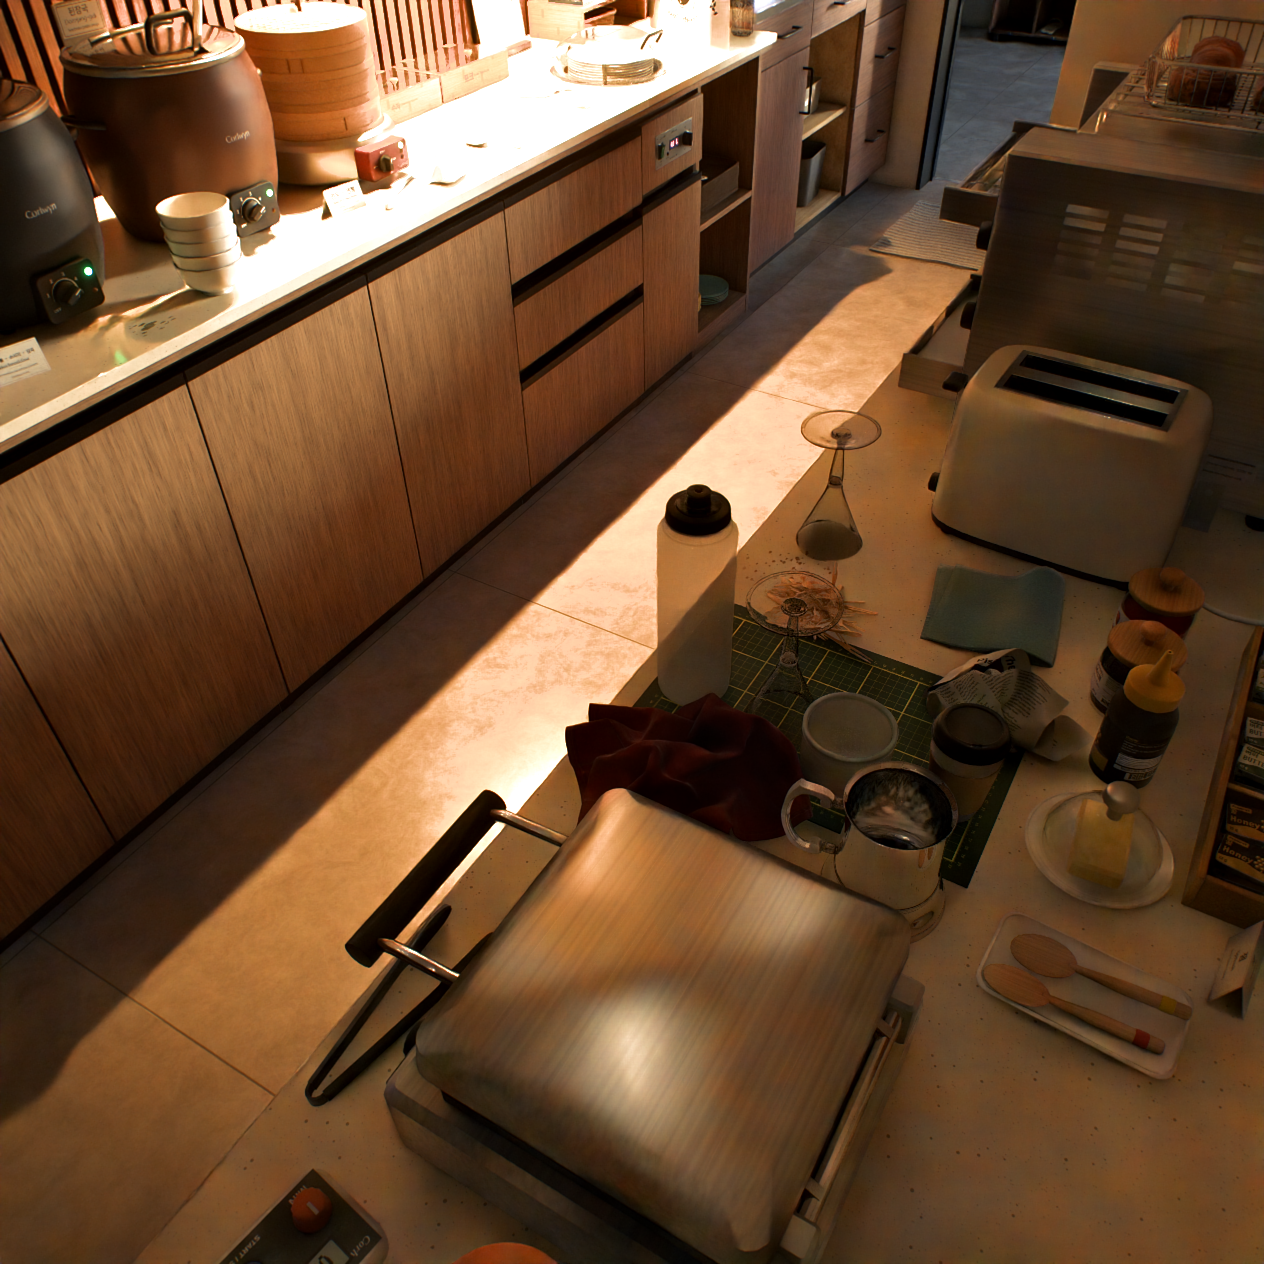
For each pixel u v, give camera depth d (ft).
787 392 10.888
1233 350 3.838
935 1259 2.280
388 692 7.688
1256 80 4.131
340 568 7.461
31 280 5.392
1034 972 2.753
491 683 7.747
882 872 2.693
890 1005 2.225
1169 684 3.037
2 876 5.854
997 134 17.023
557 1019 2.040
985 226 4.157
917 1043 2.642
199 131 5.958
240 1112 5.427
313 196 7.106
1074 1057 2.612
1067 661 3.666
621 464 9.911
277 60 6.708
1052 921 2.898
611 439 10.242
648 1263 2.004
